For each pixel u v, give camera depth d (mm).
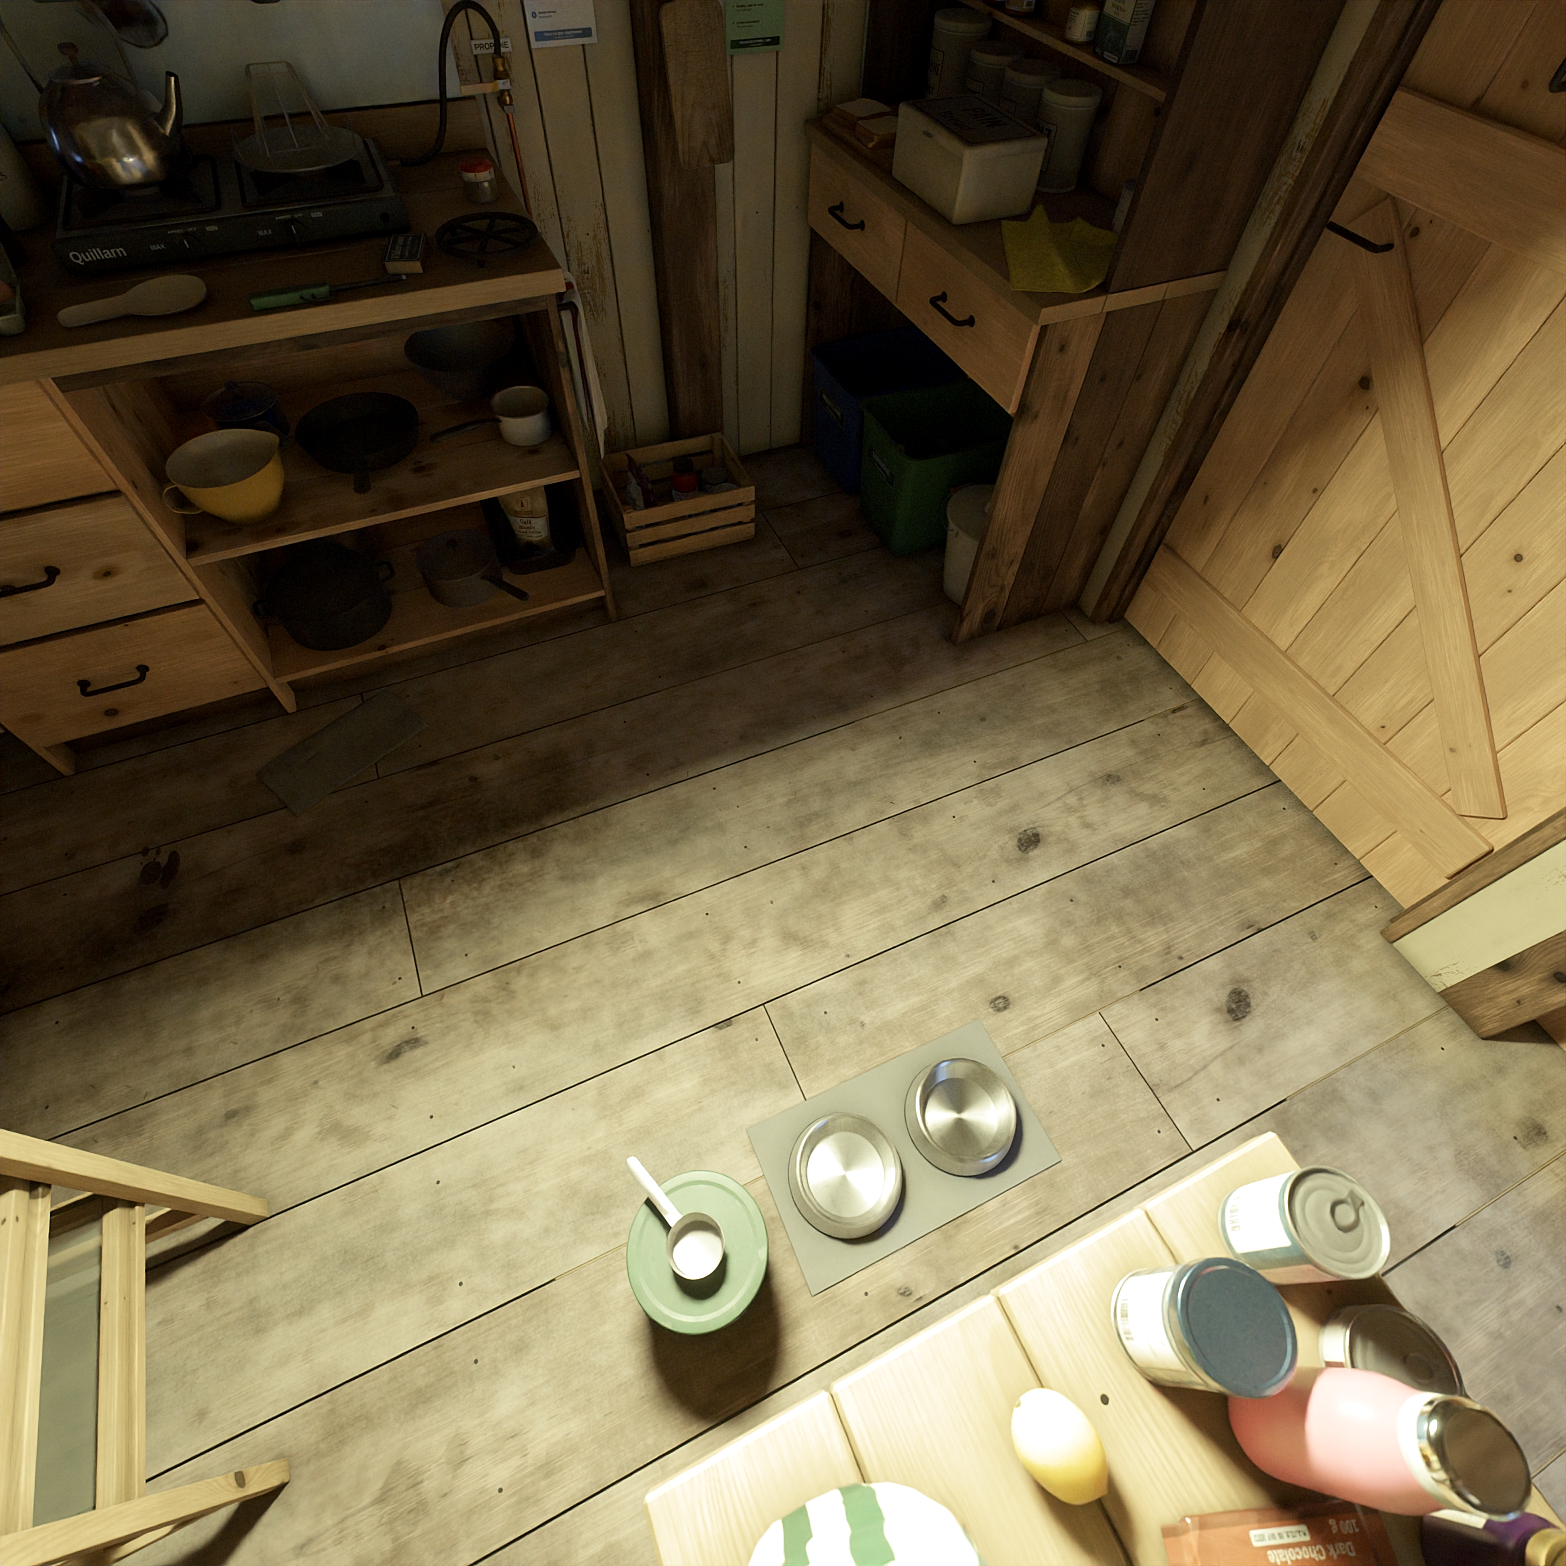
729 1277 1119
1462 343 1312
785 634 2170
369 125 1619
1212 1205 704
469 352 1974
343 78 1556
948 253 1620
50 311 1280
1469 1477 433
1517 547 1334
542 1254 1331
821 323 2347
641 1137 1438
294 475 1747
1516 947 1467
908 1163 1424
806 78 1891
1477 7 1165
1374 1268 588
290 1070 1485
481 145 1718
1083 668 2133
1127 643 2192
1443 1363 615
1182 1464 603
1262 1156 728
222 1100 1451
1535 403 1251
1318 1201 612
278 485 1617
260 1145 1411
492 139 1736
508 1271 1316
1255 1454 589
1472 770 1497
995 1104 1476
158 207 1364
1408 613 1533
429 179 1624
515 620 2108
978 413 2320
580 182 1862
